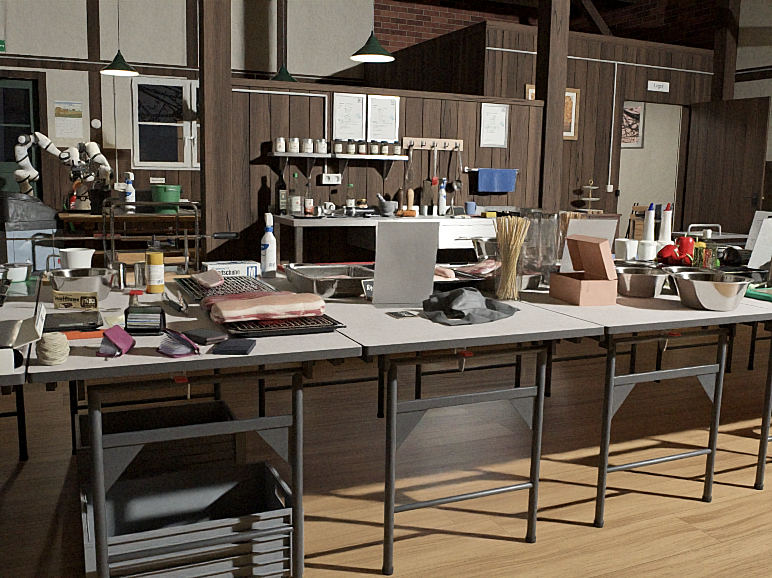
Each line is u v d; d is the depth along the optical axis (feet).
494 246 11.884
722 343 8.637
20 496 8.679
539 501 8.905
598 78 25.057
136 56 28.378
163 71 28.859
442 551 7.664
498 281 9.455
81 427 9.514
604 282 8.539
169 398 10.448
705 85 27.094
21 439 9.694
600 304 8.570
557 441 10.968
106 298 8.340
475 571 7.281
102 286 8.067
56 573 7.033
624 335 18.592
